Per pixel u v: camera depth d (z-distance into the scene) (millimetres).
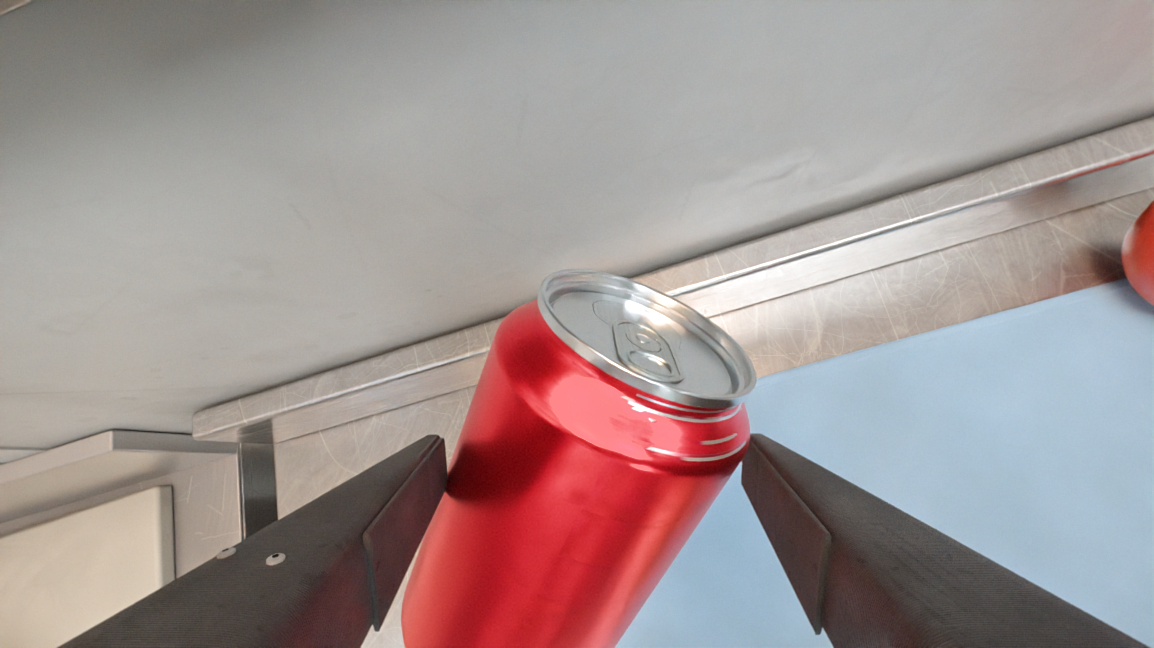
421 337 324
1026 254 326
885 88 194
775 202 263
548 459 102
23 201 148
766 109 189
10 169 137
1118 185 298
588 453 98
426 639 138
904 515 89
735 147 208
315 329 276
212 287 214
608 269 293
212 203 167
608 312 129
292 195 172
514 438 106
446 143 166
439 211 201
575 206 221
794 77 176
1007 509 293
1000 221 309
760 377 339
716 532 322
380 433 390
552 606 116
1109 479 286
